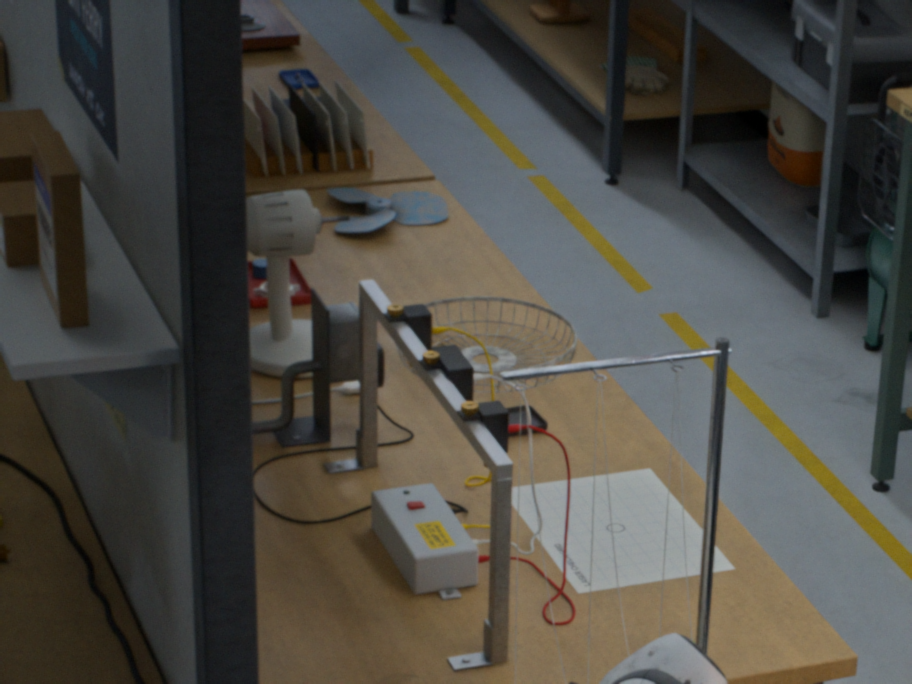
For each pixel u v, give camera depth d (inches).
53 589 128.32
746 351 245.43
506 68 310.21
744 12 268.85
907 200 209.57
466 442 145.80
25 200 113.65
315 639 126.25
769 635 130.11
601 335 245.89
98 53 115.33
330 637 126.53
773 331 249.94
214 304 105.60
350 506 138.21
